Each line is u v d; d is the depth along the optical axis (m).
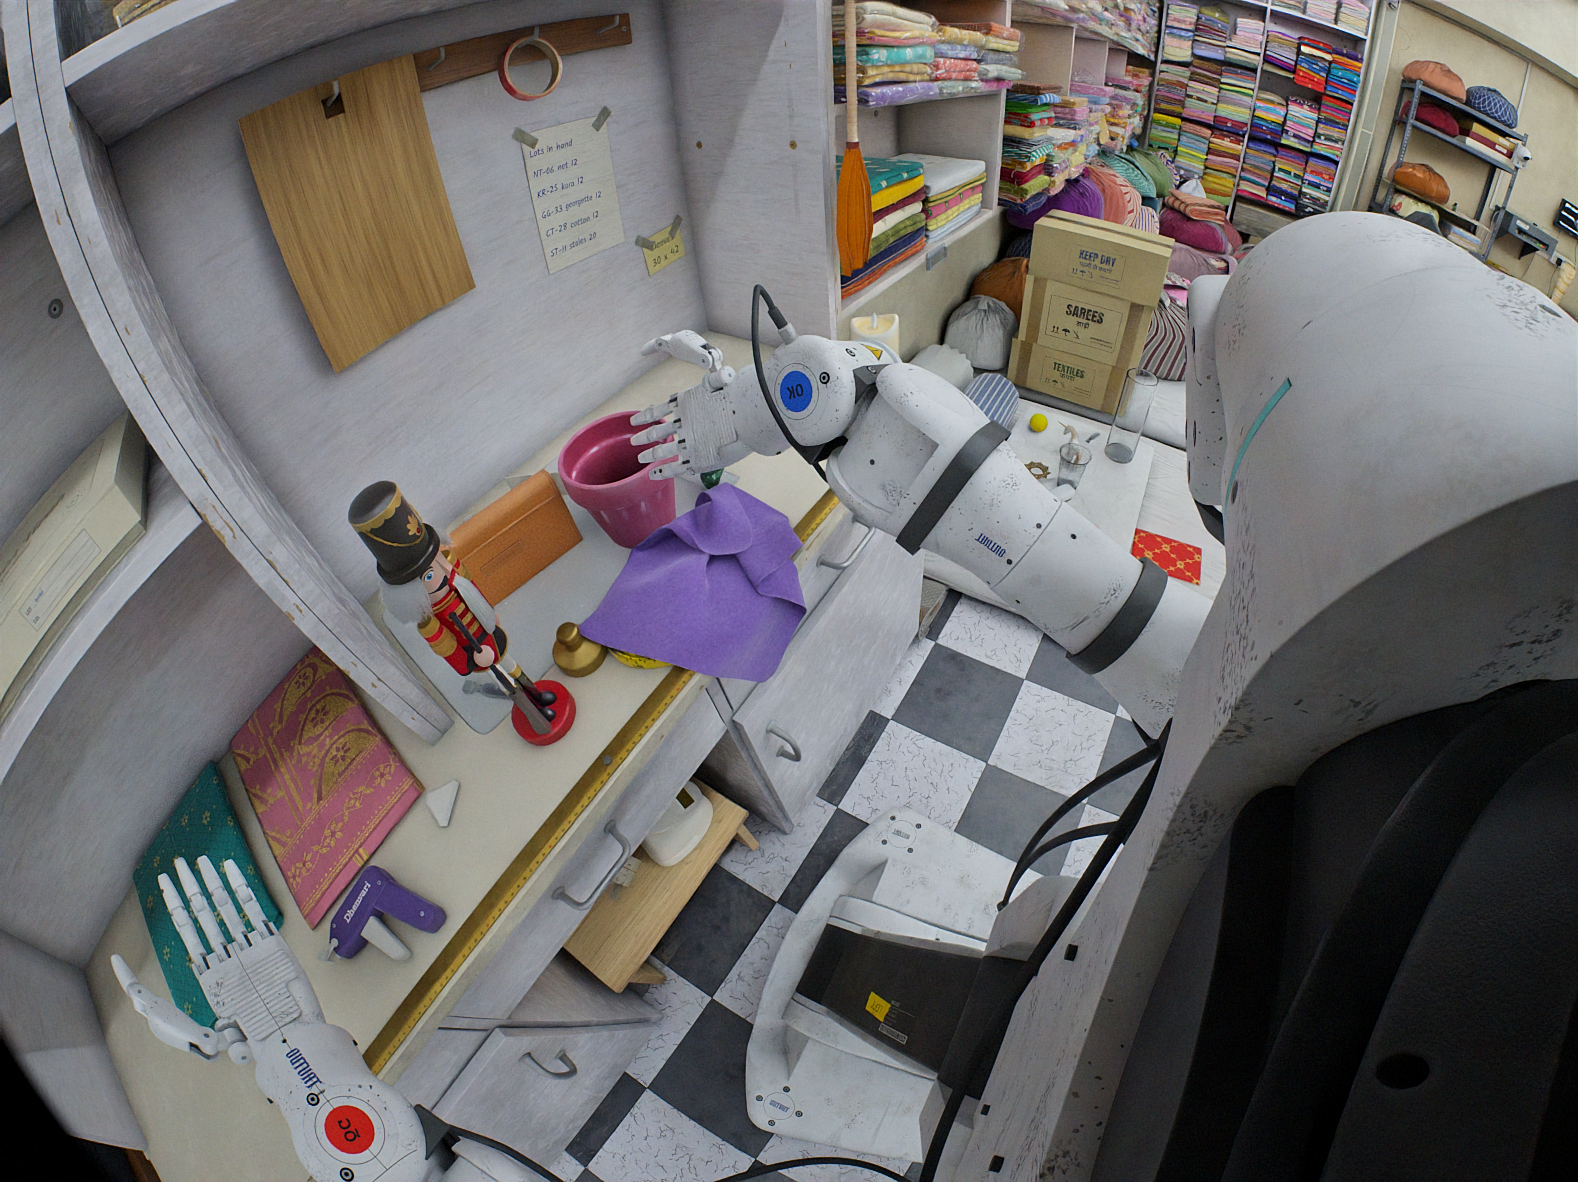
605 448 0.668
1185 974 0.072
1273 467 0.084
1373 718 0.066
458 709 0.498
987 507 0.360
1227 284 0.163
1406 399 0.059
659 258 0.893
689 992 0.854
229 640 0.401
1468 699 0.055
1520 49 1.423
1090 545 0.356
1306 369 0.084
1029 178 1.415
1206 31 2.579
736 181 0.822
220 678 0.389
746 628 0.595
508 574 0.598
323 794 0.389
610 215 0.766
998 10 1.062
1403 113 2.213
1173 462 1.869
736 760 0.822
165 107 0.162
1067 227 1.733
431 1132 0.113
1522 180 2.022
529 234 0.658
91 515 0.143
